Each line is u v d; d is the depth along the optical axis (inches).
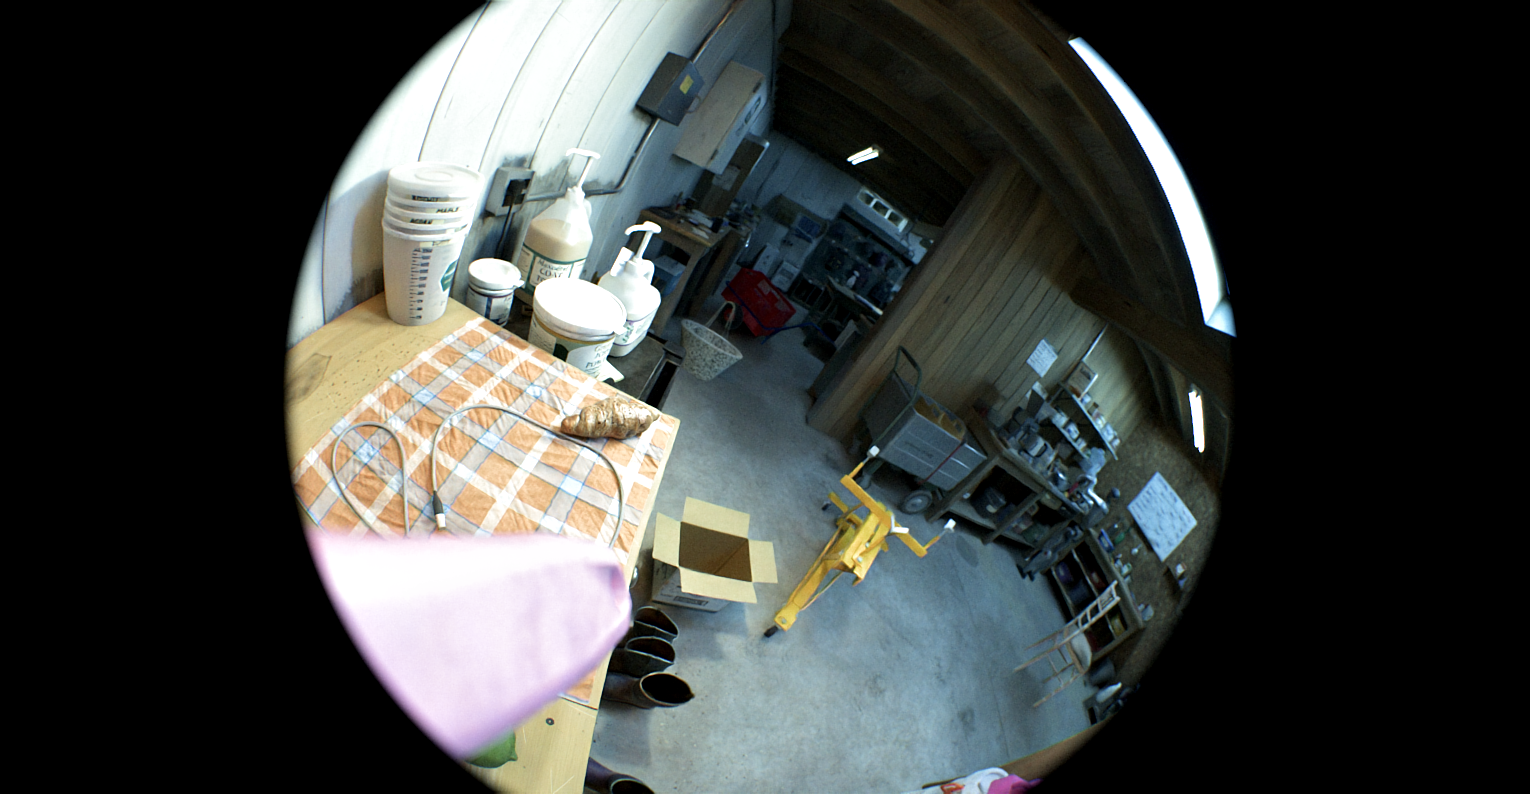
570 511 14.46
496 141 18.83
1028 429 91.57
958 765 35.31
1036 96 36.25
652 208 70.06
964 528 113.54
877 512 56.95
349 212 8.56
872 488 102.13
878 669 51.66
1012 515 105.46
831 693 44.31
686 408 85.71
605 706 29.19
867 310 160.36
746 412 98.61
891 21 42.38
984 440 96.91
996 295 88.02
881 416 95.55
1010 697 54.07
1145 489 95.34
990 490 106.83
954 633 67.46
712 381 101.78
